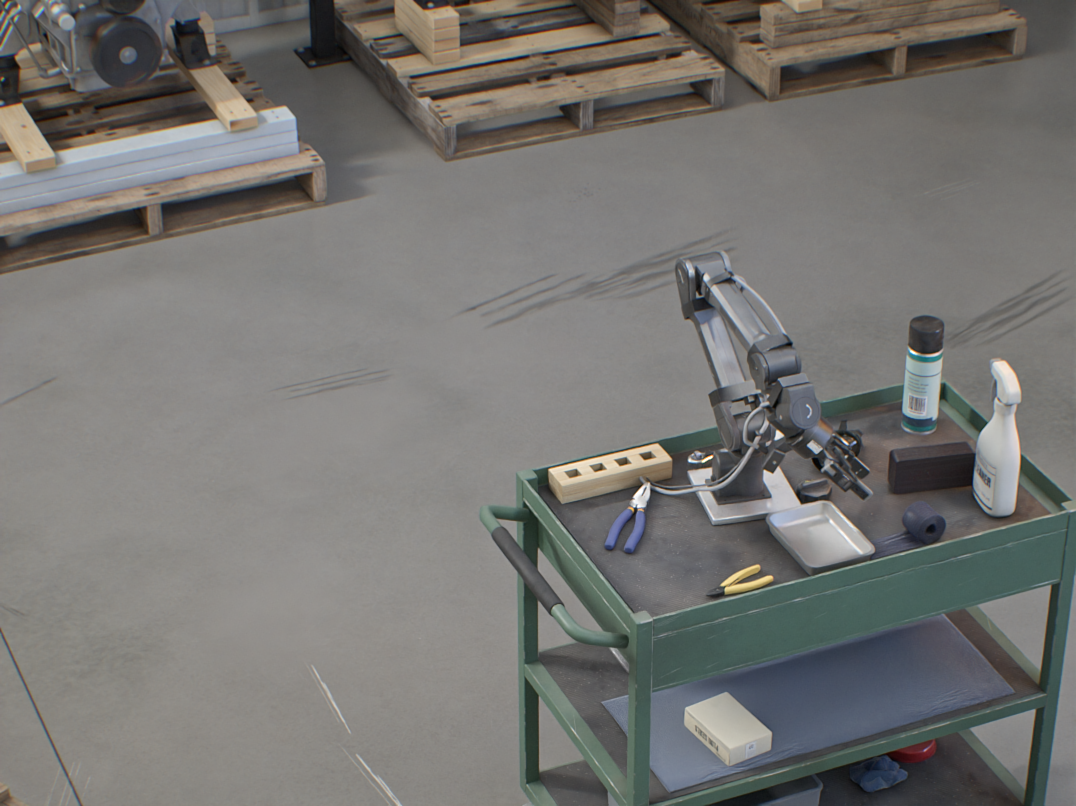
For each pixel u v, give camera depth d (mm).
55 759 5549
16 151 7229
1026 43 8587
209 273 7238
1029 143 7973
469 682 5783
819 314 7094
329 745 5603
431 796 5475
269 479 6414
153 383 6768
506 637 5916
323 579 6083
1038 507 4786
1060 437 6623
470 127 7986
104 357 6873
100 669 5801
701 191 7662
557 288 7185
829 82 8246
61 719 5658
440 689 5762
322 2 8266
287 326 7006
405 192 7634
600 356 6897
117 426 6601
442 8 8003
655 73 7997
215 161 7426
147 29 7192
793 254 7363
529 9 8417
